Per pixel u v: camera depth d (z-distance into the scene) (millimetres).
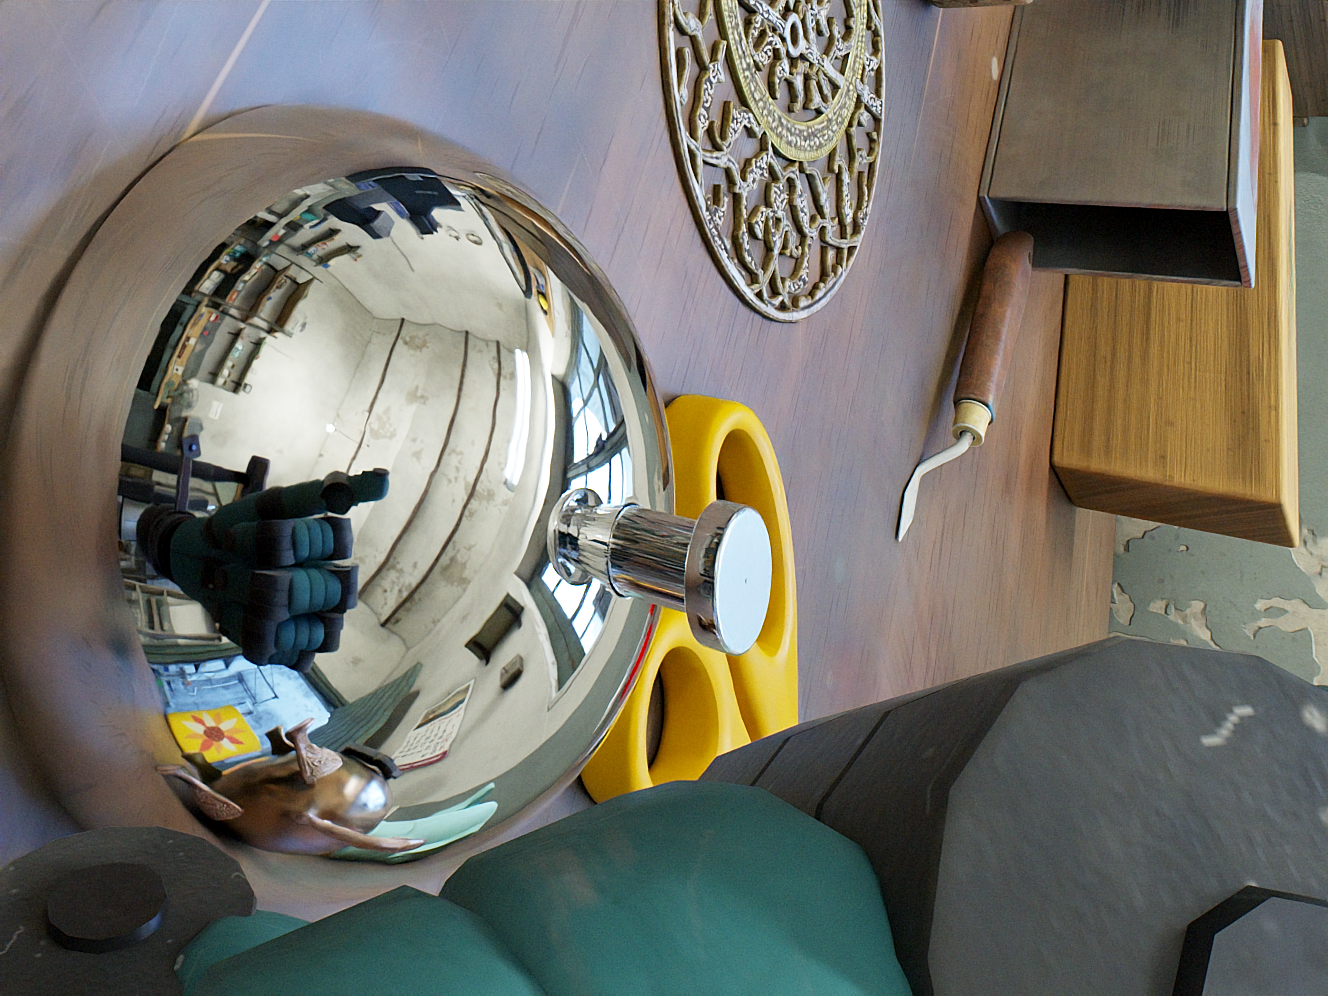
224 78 157
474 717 118
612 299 147
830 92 311
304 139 145
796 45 297
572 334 134
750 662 233
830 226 306
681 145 248
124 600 118
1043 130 419
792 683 248
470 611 117
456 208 138
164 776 119
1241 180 374
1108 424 462
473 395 123
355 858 121
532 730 122
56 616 121
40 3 136
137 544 118
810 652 286
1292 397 457
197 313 126
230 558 115
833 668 296
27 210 134
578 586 123
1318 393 546
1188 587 524
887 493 331
